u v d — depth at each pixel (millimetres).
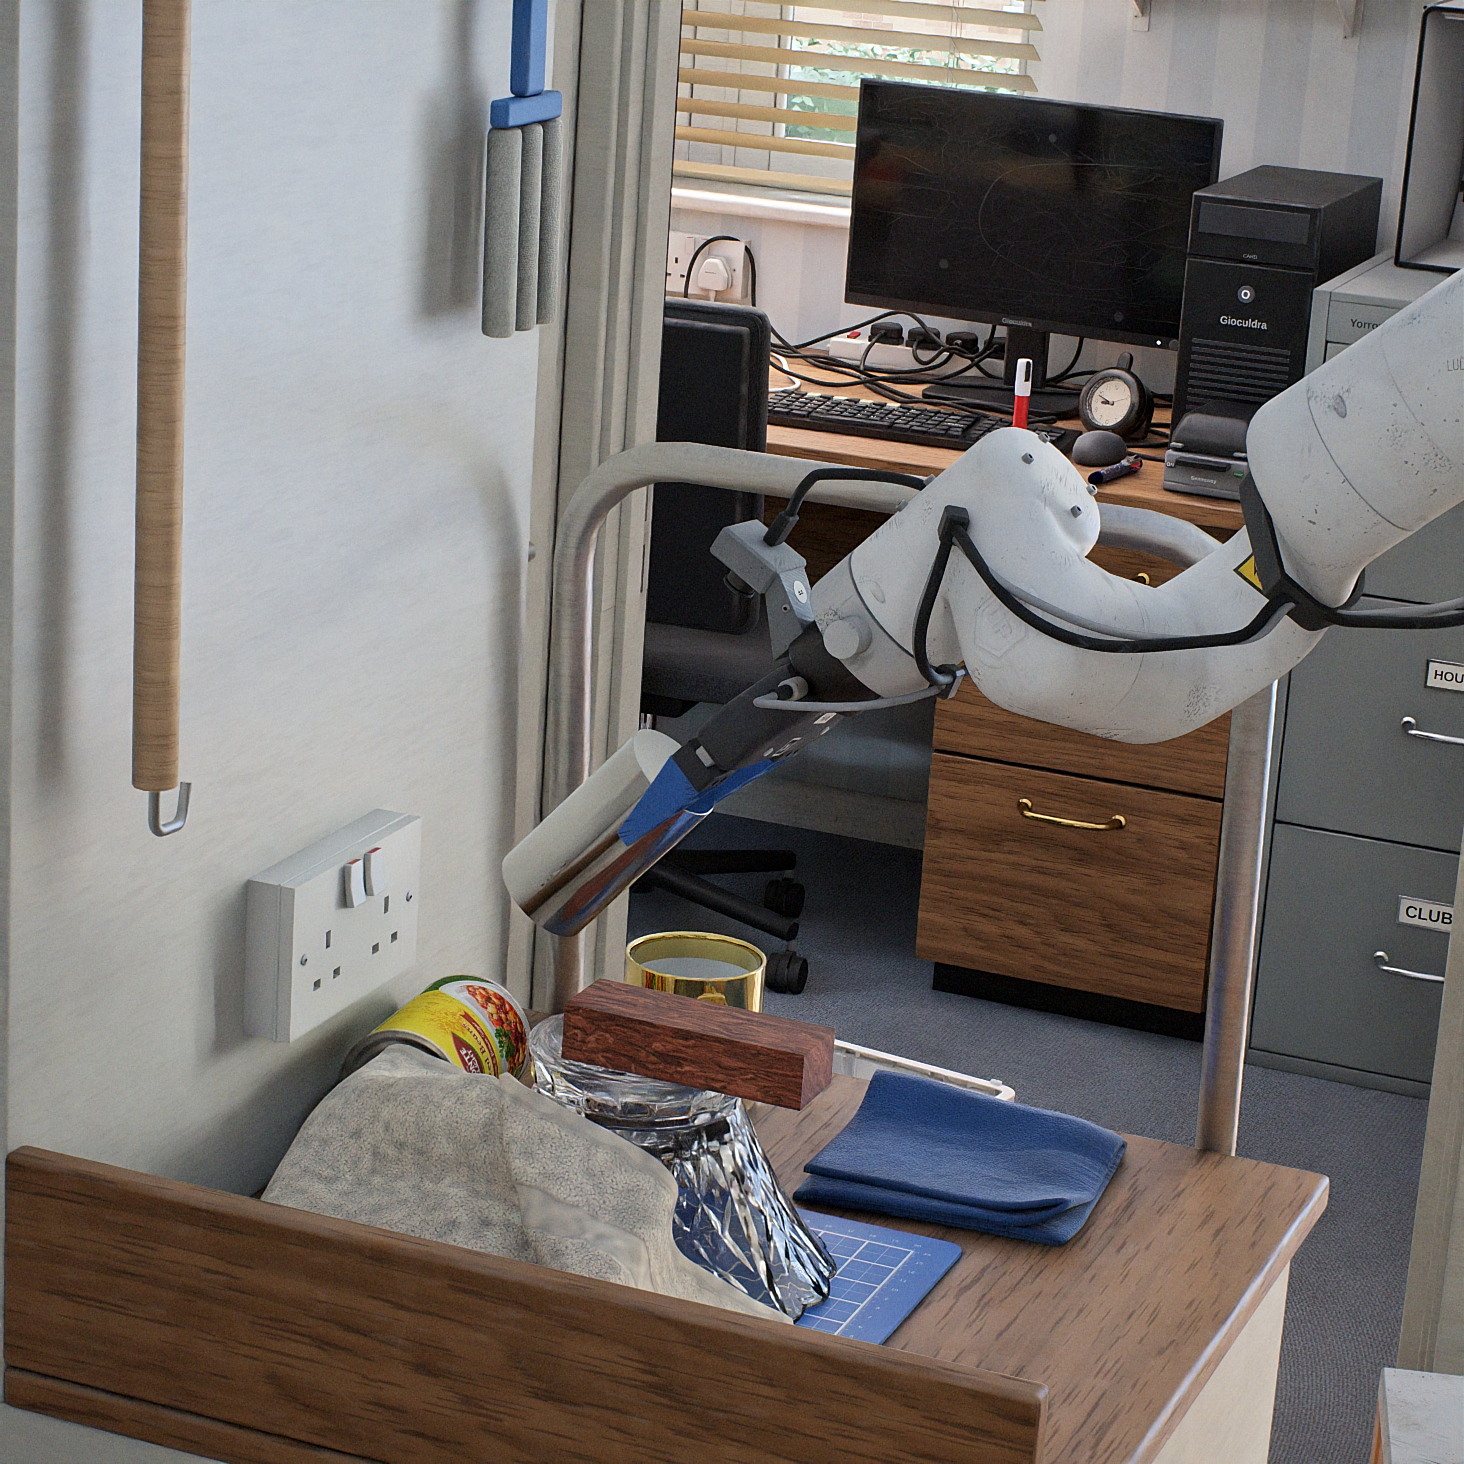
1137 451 4982
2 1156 1774
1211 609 1775
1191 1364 1884
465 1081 1906
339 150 1918
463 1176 1889
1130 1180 2108
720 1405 1650
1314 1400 3948
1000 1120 2130
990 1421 1600
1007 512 1739
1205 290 4861
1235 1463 2089
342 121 1915
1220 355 4874
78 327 1711
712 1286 1864
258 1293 1731
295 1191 1910
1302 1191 2108
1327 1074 4849
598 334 3236
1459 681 4656
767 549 1841
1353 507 1632
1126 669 1722
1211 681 1770
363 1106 1937
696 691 4861
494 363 2133
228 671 1899
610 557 3313
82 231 1701
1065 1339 1903
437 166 2025
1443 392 1596
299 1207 1896
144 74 1687
